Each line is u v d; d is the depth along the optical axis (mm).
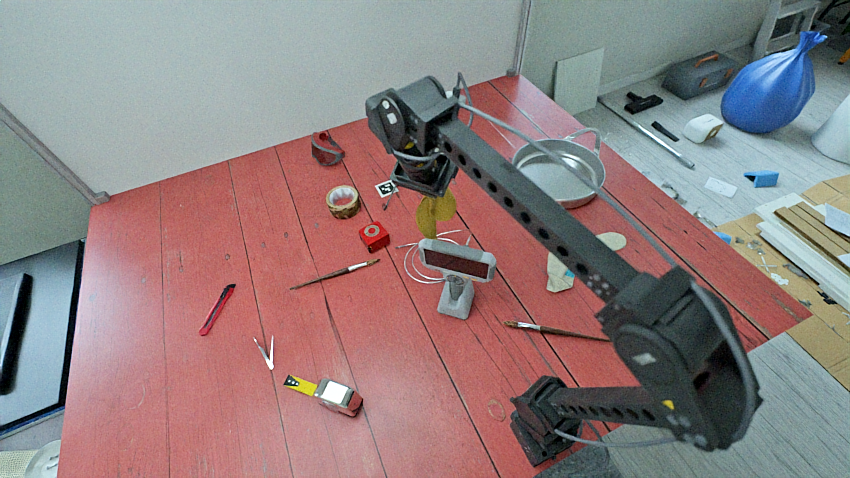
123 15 982
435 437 799
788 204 1975
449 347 916
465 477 753
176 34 1058
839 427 1420
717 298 340
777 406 1474
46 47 965
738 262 1017
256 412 848
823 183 2075
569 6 2131
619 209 374
